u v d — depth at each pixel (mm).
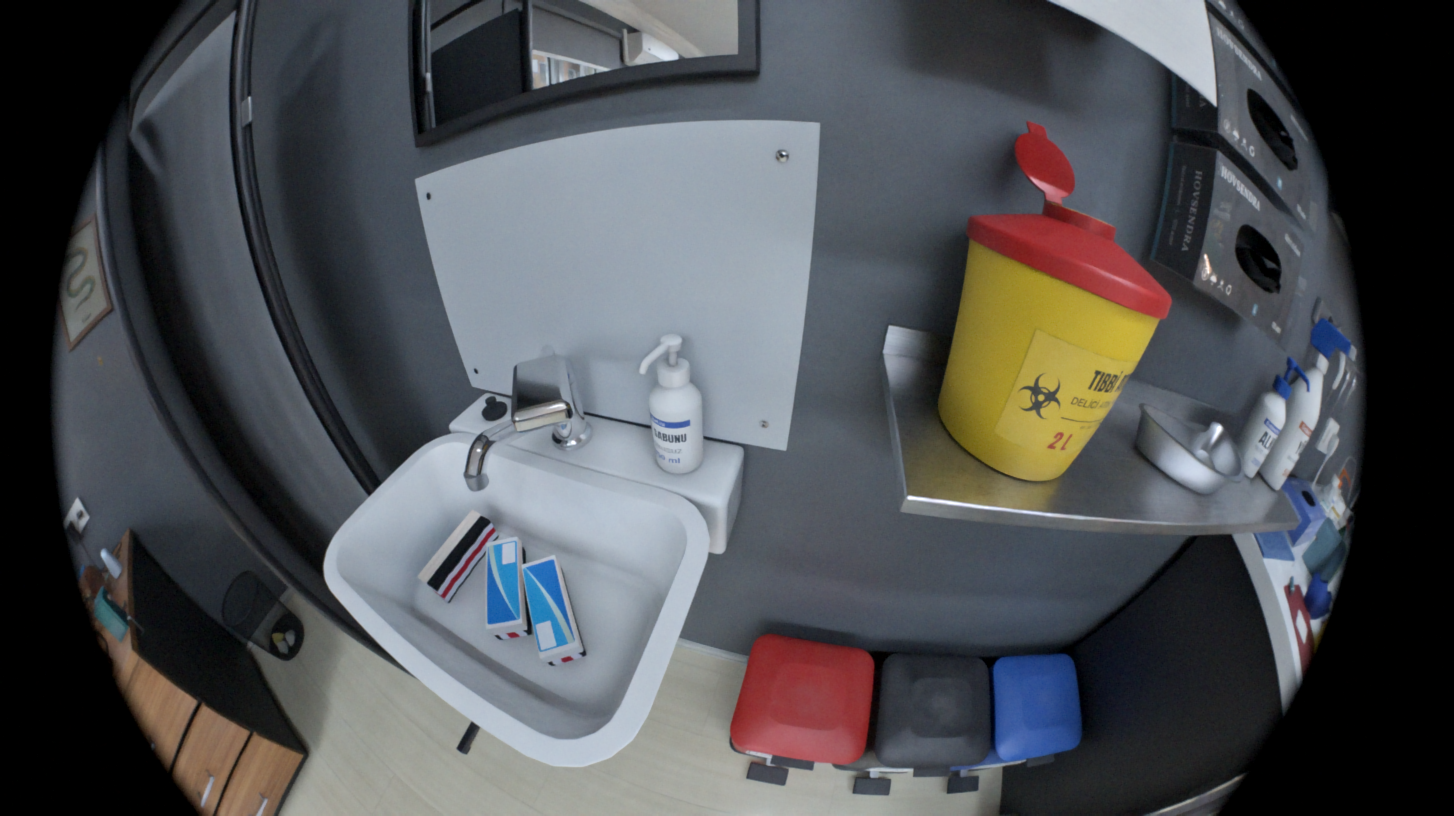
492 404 502
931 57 192
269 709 368
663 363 372
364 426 937
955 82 197
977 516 191
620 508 405
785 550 570
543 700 295
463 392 603
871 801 549
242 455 389
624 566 442
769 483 494
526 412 198
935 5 162
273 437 404
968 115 208
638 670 244
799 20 206
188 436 175
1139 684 266
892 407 272
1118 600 425
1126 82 117
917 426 251
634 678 238
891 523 473
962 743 414
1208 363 190
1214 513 123
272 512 476
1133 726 218
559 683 324
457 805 473
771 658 623
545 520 458
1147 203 167
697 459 420
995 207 241
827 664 601
